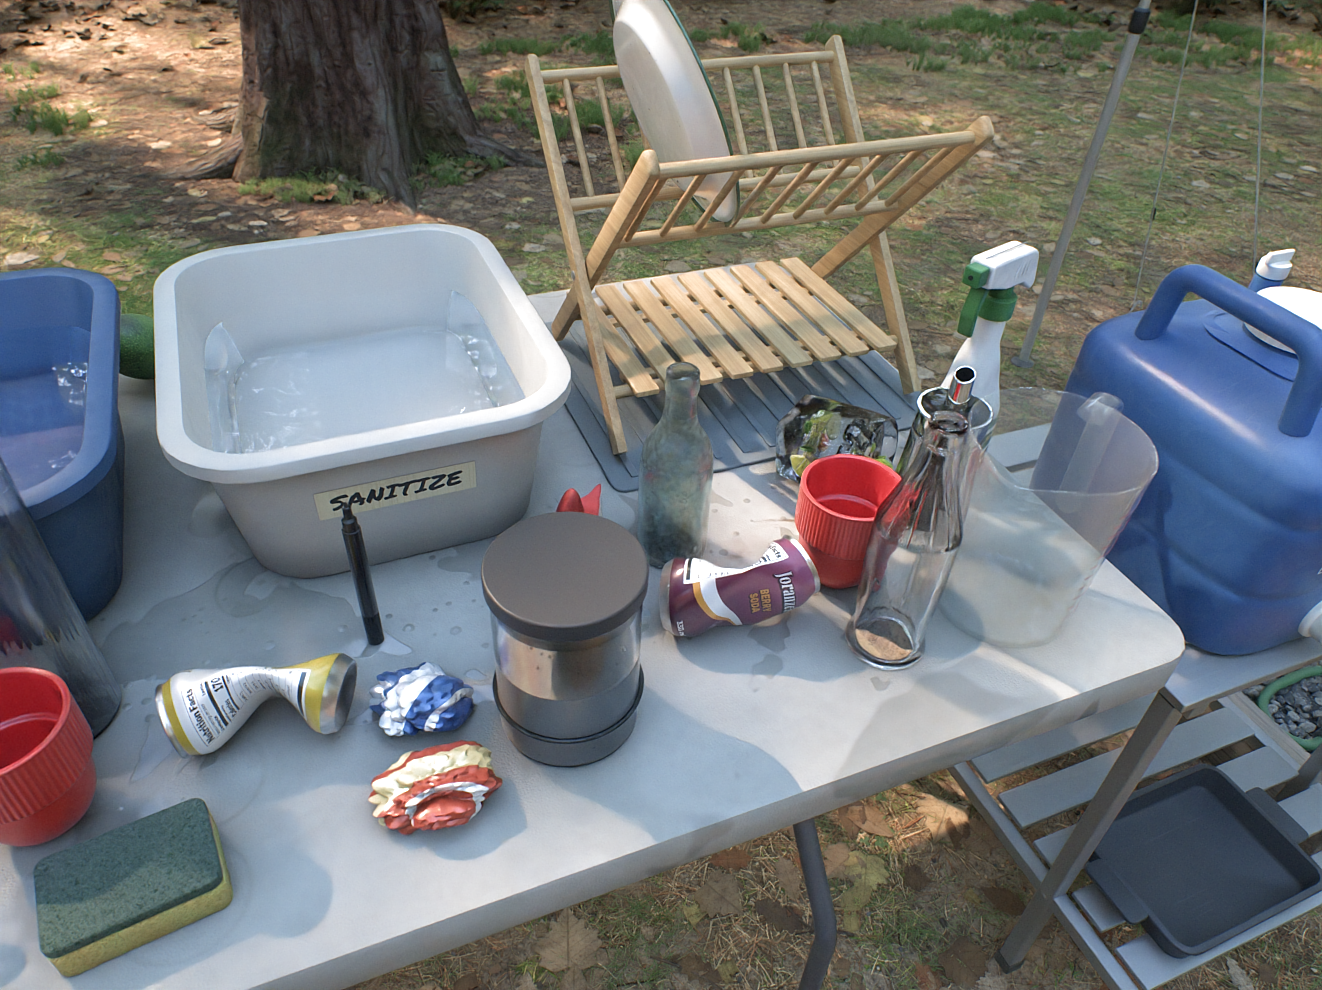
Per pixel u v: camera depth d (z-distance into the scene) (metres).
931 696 0.710
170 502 0.845
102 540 0.712
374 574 0.786
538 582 0.575
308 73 3.163
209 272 0.895
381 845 0.599
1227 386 0.849
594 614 0.556
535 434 0.776
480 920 0.579
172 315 0.806
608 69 0.924
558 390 0.741
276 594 0.763
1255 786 1.280
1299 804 1.261
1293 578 0.838
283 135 3.219
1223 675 0.897
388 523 0.762
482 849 0.599
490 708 0.685
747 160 0.748
